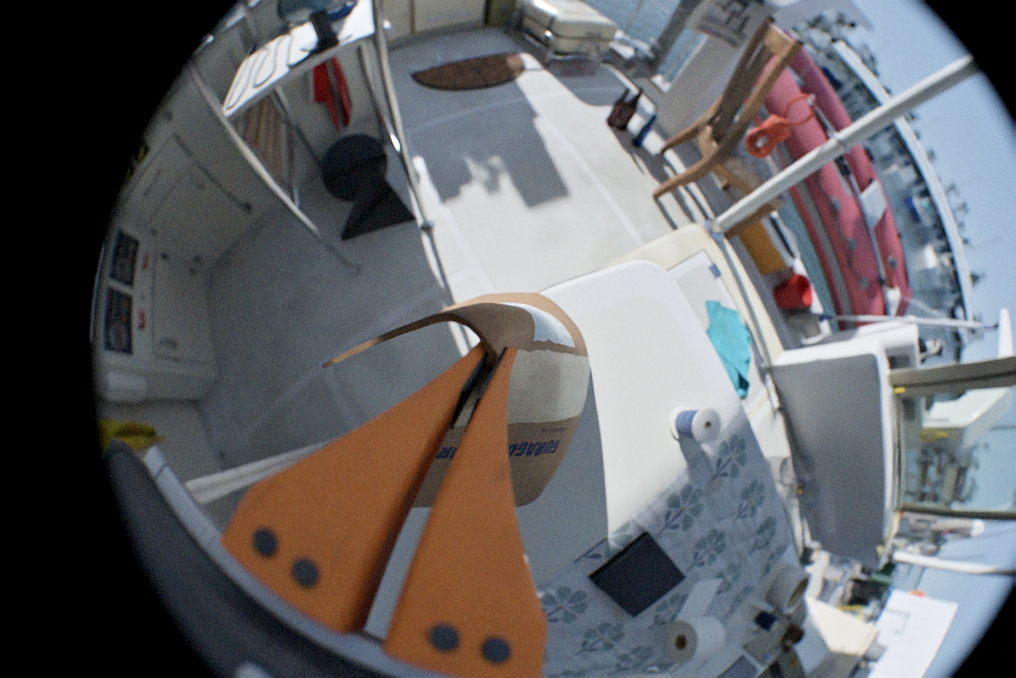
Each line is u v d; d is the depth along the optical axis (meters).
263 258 0.678
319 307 0.773
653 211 1.269
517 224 1.051
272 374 0.673
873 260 1.115
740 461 0.355
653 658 0.274
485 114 1.069
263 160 0.280
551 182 1.122
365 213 0.805
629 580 0.274
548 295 0.301
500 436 0.061
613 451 0.300
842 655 0.634
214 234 0.452
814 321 1.341
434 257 0.937
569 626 0.252
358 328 0.822
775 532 0.371
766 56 0.466
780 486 0.742
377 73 0.554
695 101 1.099
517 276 1.026
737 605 0.332
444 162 0.983
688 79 1.022
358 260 0.840
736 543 0.340
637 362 0.322
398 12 0.640
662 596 0.280
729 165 0.920
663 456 0.318
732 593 0.330
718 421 0.291
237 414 0.578
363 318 0.832
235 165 0.355
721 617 0.319
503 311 0.097
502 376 0.080
